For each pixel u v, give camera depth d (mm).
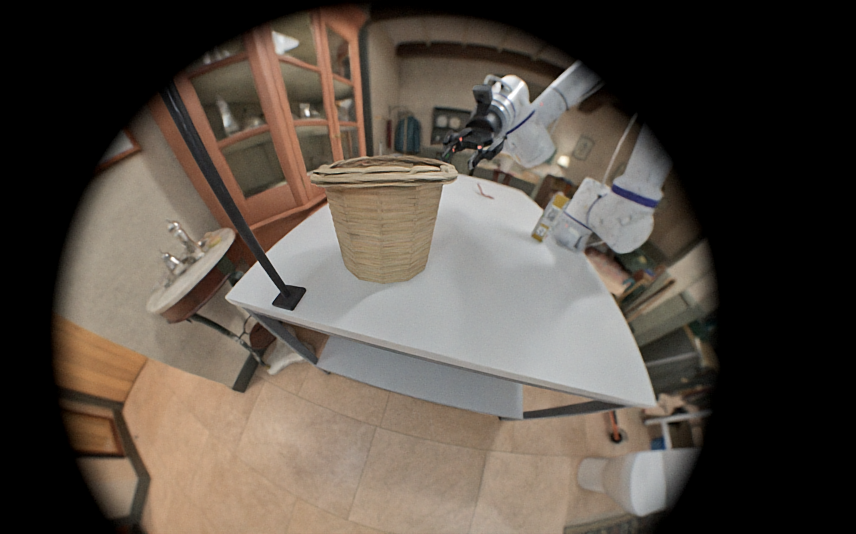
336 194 192
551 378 220
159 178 222
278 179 664
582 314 291
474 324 278
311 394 985
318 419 908
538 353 245
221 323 742
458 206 585
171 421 785
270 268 237
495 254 395
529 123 166
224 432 815
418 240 257
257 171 588
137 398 822
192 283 304
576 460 645
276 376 1040
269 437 833
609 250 1990
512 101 136
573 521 436
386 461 792
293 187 503
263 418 891
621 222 202
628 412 704
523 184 2060
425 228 245
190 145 60
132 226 209
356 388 1007
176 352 500
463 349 255
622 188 158
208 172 91
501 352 250
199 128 173
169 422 777
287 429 868
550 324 277
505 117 160
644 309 502
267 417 896
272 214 553
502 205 663
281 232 640
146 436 664
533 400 906
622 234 219
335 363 849
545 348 249
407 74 1184
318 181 166
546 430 792
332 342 911
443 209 554
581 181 1595
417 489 706
